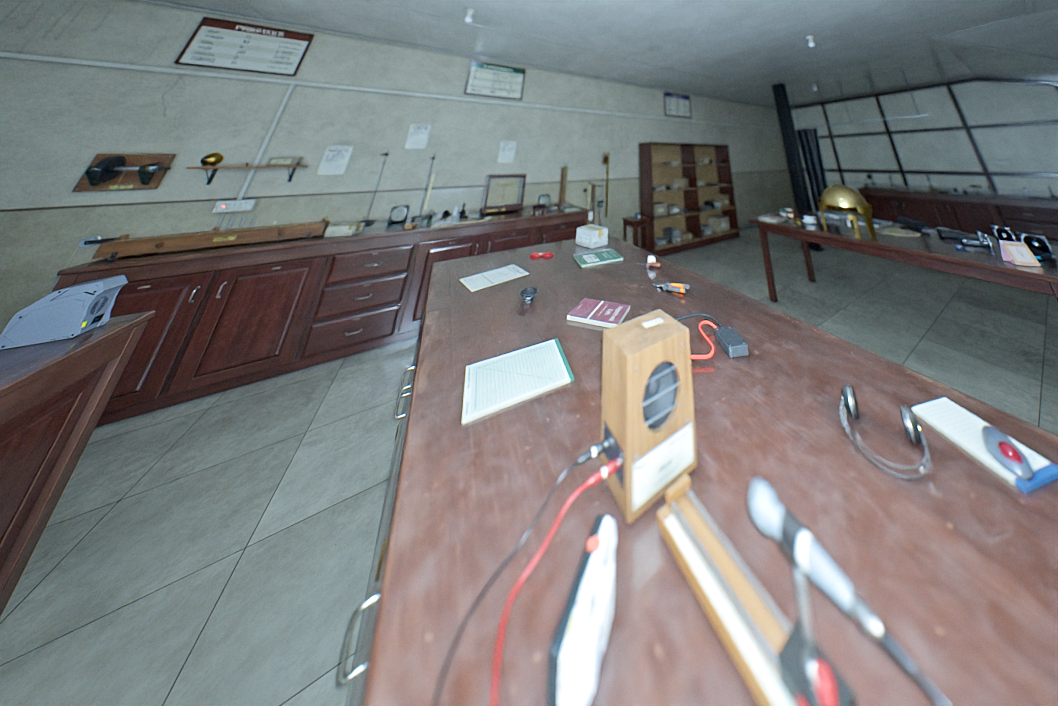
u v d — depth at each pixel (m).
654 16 2.955
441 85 3.671
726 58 4.204
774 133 7.824
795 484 0.518
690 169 5.335
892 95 6.299
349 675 0.485
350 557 1.062
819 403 0.689
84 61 2.293
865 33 3.403
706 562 0.403
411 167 3.252
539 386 0.742
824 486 0.515
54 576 1.019
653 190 4.718
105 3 2.441
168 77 2.506
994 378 1.892
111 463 1.404
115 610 0.940
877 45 3.769
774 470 0.542
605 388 0.577
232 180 2.530
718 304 1.164
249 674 0.820
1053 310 2.721
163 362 1.729
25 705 0.776
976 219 4.576
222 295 1.910
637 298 1.221
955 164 5.326
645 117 5.407
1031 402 1.705
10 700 0.784
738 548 0.434
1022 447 0.573
